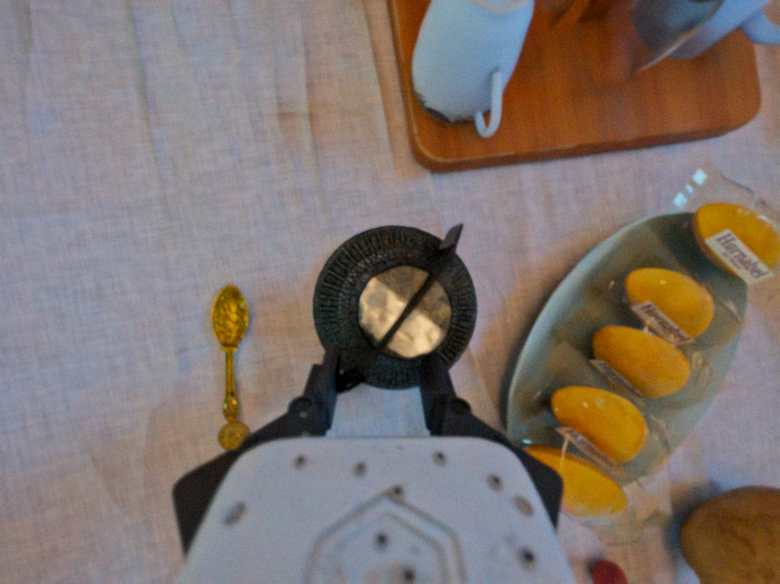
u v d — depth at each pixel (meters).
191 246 0.186
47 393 0.169
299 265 0.193
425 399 0.154
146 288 0.182
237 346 0.184
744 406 0.230
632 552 0.220
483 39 0.129
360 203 0.198
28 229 0.169
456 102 0.162
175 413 0.184
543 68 0.190
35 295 0.169
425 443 0.095
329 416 0.137
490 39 0.129
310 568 0.064
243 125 0.190
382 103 0.200
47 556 0.166
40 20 0.174
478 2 0.120
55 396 0.170
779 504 0.186
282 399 0.192
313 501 0.076
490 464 0.091
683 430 0.202
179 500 0.092
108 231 0.178
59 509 0.169
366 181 0.198
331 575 0.064
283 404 0.192
